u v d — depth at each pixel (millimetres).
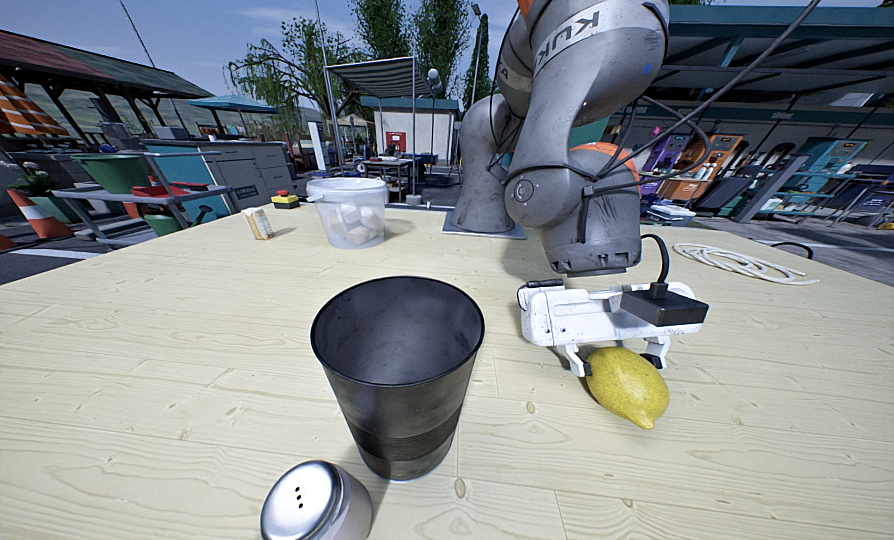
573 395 288
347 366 195
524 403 277
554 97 256
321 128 6648
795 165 3216
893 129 4634
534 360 333
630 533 186
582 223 253
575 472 219
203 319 378
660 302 205
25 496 190
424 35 12290
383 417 124
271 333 357
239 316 388
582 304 277
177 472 207
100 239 1706
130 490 196
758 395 299
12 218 2561
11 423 236
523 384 299
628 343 371
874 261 2509
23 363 295
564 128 243
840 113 4565
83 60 5568
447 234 778
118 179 1577
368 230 667
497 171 709
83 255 1891
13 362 296
